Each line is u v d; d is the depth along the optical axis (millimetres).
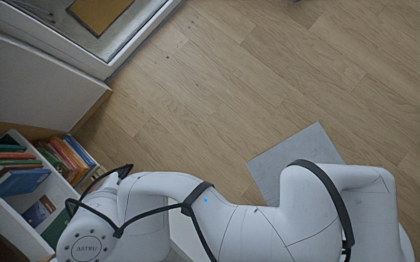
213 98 1900
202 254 1019
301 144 1025
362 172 400
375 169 423
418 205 1667
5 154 1290
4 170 1237
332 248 345
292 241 349
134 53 2012
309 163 384
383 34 1910
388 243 391
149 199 418
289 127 1821
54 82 1515
